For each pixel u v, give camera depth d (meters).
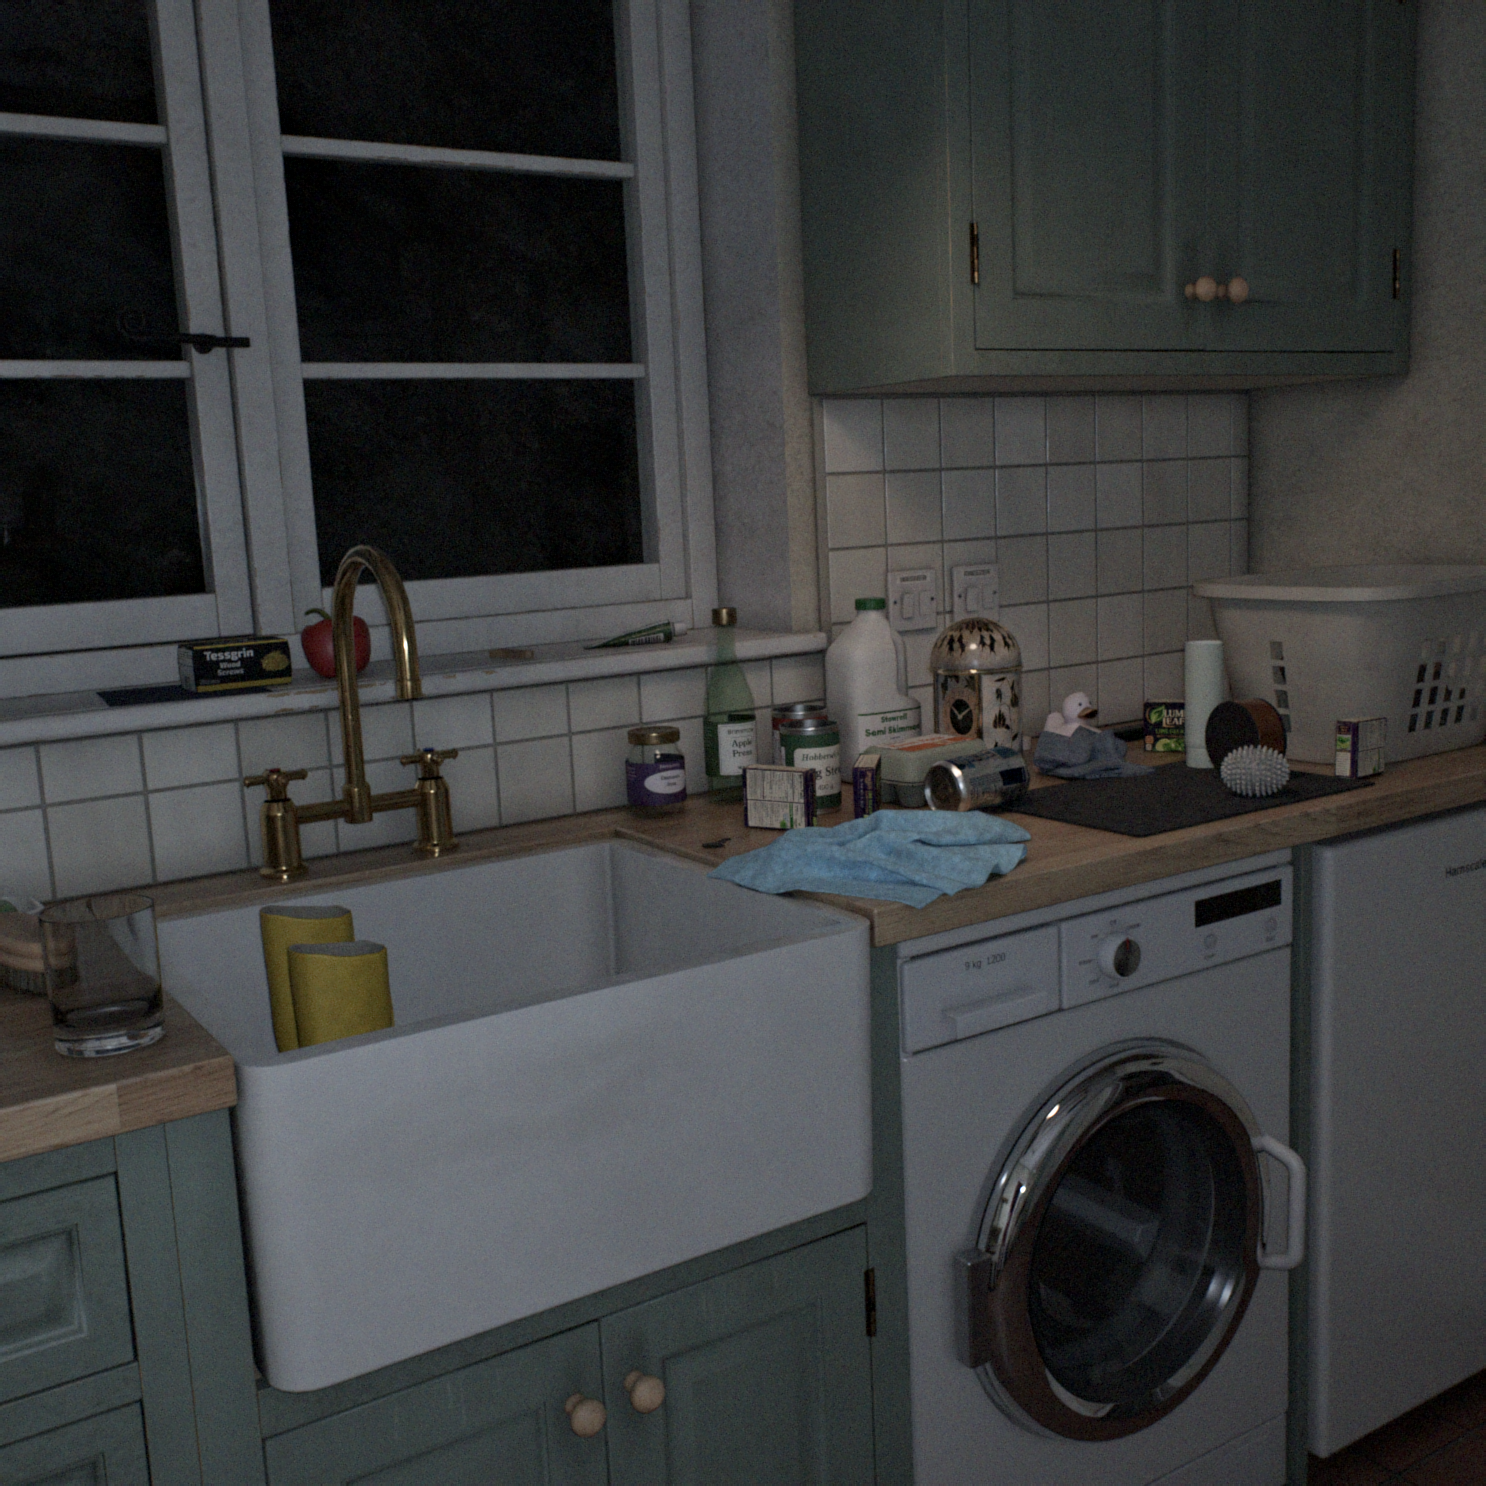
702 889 1.706
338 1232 1.221
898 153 1.920
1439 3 2.251
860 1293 1.578
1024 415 2.340
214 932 1.639
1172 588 2.555
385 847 1.866
